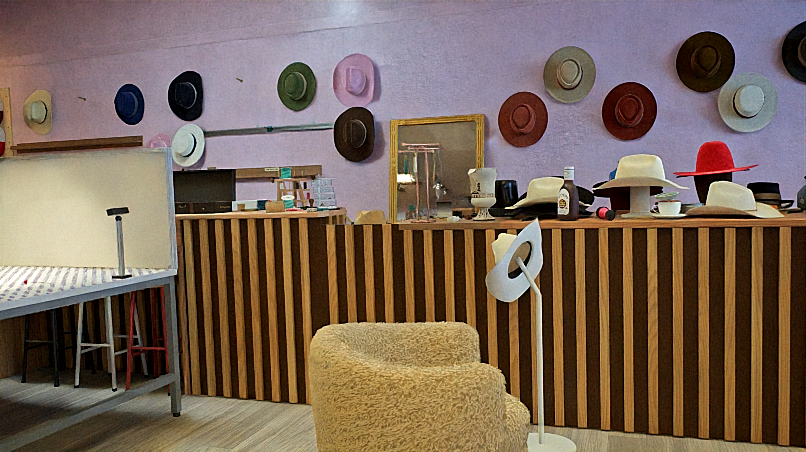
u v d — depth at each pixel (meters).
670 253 2.799
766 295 2.692
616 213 3.344
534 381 3.006
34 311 2.531
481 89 4.758
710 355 2.777
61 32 5.949
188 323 3.625
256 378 3.485
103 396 3.666
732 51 4.211
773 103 4.147
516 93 4.669
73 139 5.995
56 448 2.931
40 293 2.586
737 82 4.216
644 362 2.865
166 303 3.259
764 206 2.932
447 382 1.762
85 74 5.898
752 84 4.096
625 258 2.839
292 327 3.392
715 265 2.745
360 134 4.952
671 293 2.809
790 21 4.103
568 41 4.540
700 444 2.749
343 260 3.294
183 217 3.558
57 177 3.506
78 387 3.845
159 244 3.304
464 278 3.099
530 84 4.644
